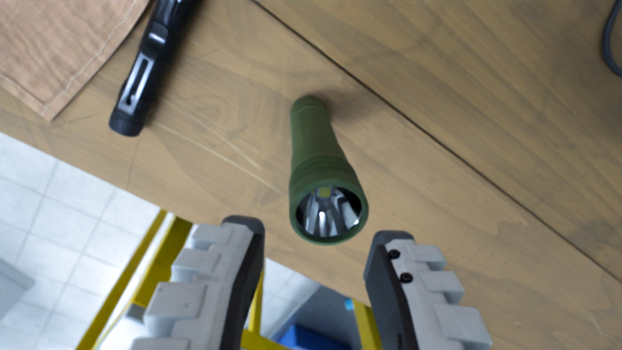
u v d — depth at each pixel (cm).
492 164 26.1
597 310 36.0
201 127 22.9
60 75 20.4
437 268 9.6
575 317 36.3
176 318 7.0
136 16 18.8
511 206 28.2
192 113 22.4
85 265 139.8
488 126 24.5
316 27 20.4
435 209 27.8
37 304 148.2
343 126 23.6
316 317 140.5
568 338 38.1
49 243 133.1
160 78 19.8
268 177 25.1
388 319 8.8
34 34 19.2
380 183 26.1
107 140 22.8
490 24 21.1
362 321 54.5
